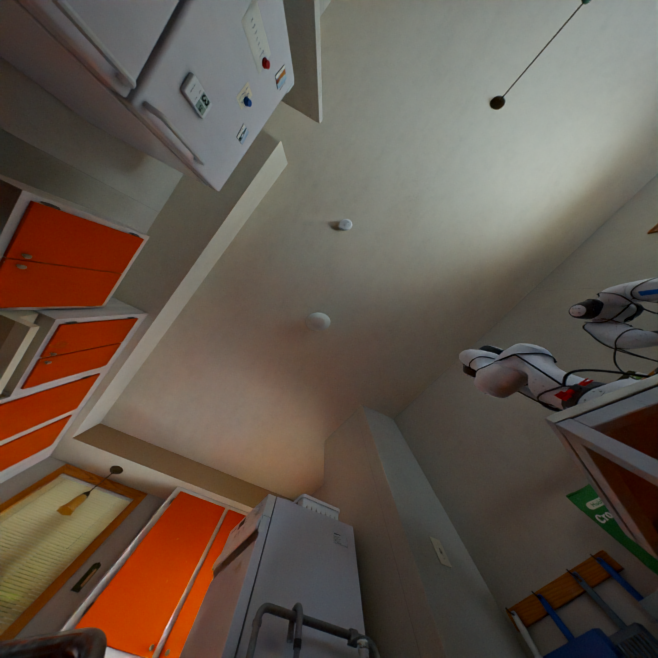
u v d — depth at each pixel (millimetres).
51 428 1832
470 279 2004
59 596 1477
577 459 313
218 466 2490
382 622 853
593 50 1621
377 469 1453
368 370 2213
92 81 566
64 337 1306
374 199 1854
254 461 2472
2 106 817
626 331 799
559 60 1635
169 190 1587
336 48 1623
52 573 1561
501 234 1915
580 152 1771
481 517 1150
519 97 1688
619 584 731
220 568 1040
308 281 2013
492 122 1726
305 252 1954
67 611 1441
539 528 961
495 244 1934
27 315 1137
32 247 957
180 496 2136
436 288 2023
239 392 2274
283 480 2532
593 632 680
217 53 660
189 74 638
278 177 1819
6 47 627
